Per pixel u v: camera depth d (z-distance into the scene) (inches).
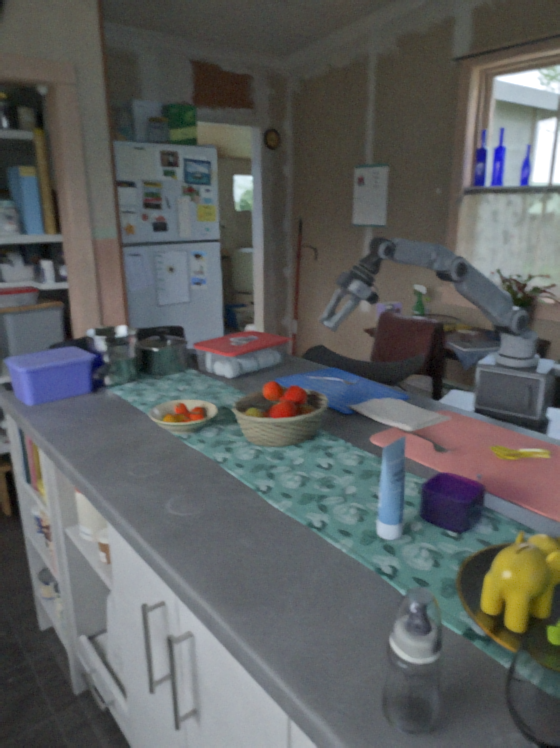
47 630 77.99
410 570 33.30
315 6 127.02
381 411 57.65
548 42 105.66
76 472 45.82
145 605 37.17
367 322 156.55
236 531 37.40
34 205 97.09
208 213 125.90
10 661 72.74
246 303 273.21
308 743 26.68
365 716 23.91
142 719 47.51
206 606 30.58
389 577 32.69
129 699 49.49
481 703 24.50
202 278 128.76
